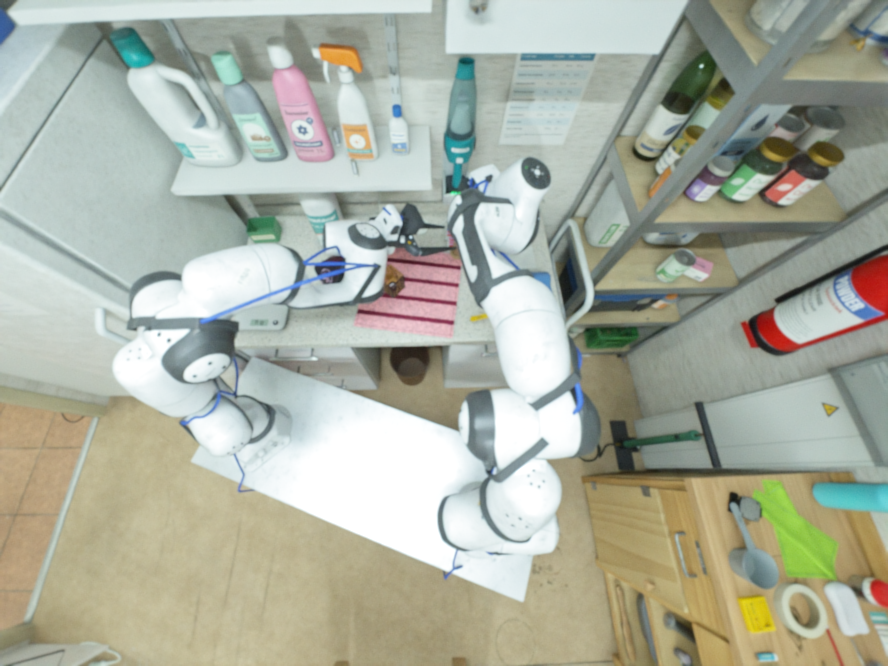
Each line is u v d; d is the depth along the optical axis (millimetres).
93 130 674
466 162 1007
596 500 1528
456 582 1543
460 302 1136
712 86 883
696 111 872
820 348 986
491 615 1494
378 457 1070
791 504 912
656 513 1117
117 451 1760
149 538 1603
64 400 1624
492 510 539
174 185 864
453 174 1054
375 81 858
